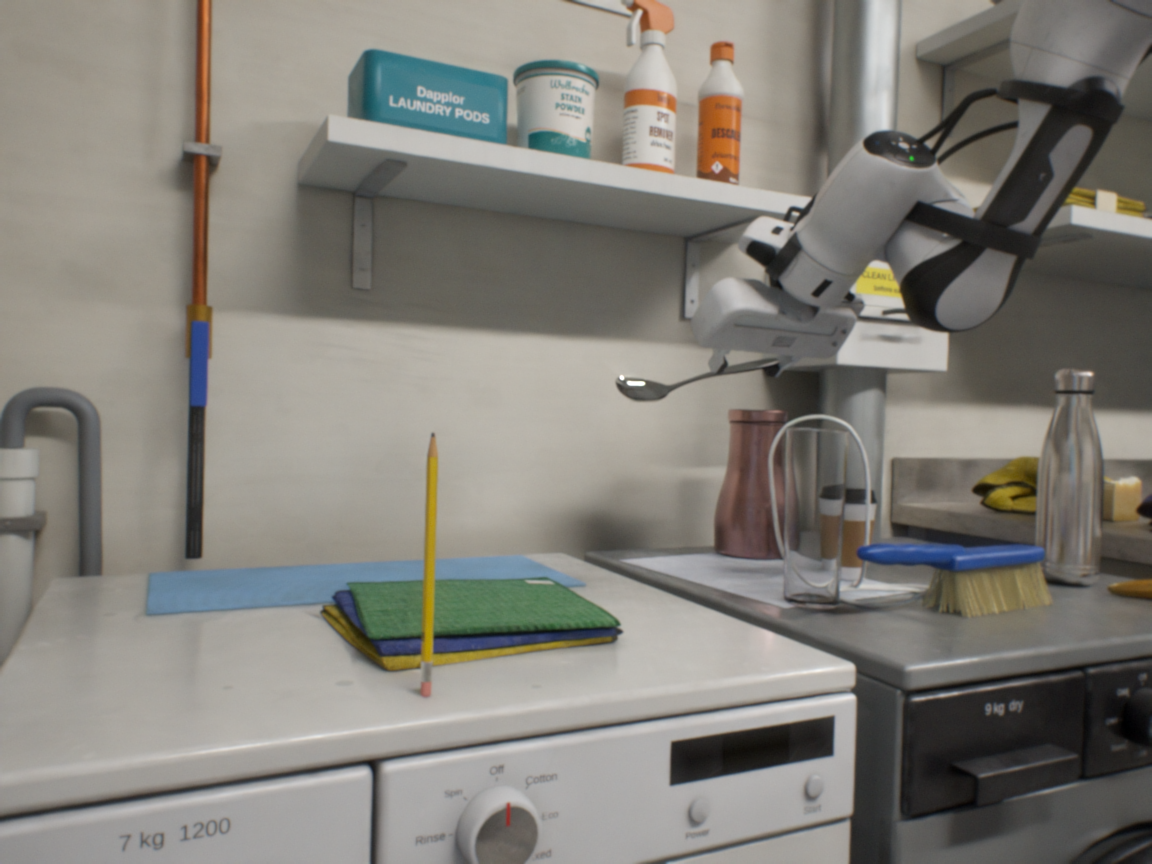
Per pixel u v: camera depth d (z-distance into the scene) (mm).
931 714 695
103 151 987
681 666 664
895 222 875
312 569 990
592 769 586
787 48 1399
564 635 697
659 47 1163
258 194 1059
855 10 1315
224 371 1049
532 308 1221
